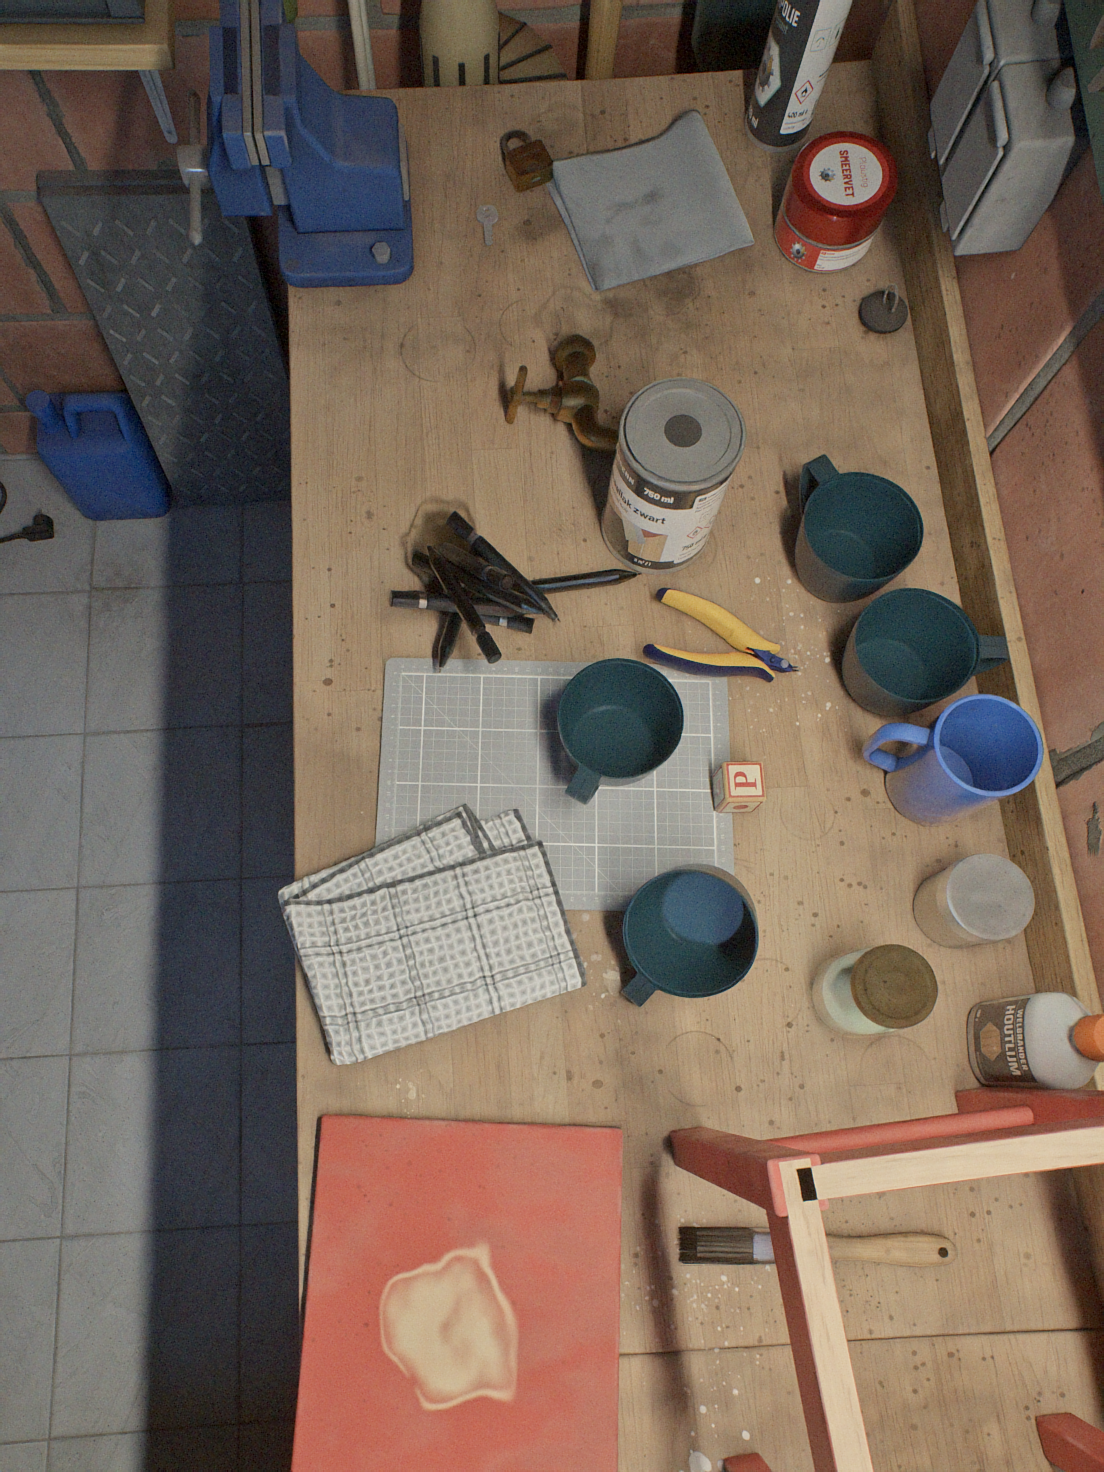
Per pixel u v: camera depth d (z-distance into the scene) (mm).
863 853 715
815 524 764
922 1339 638
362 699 744
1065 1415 621
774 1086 675
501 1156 650
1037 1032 597
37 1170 1521
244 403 1590
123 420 1587
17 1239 1498
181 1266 1487
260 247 1414
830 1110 671
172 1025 1575
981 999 690
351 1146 652
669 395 672
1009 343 714
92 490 1696
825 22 771
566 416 779
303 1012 687
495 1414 613
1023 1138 431
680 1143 629
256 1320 1469
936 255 782
